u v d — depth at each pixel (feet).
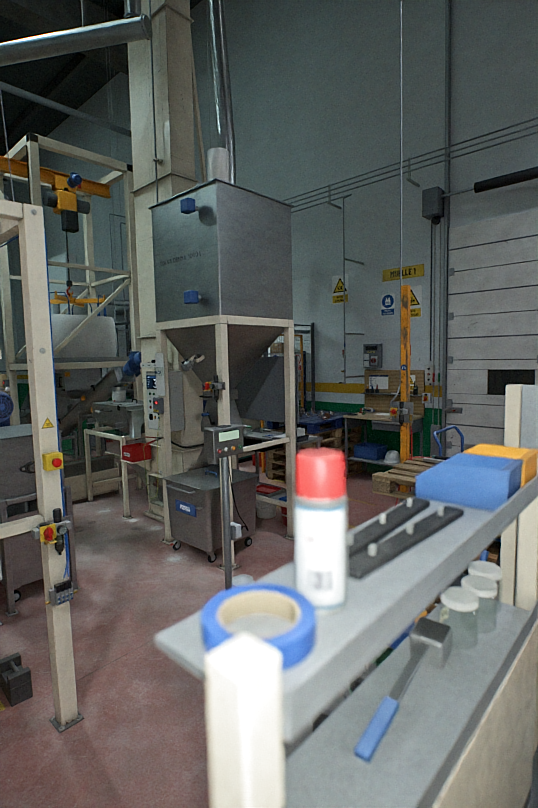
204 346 12.607
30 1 23.492
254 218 12.122
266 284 12.588
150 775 6.065
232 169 12.890
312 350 23.337
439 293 18.403
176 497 12.890
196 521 12.371
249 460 24.772
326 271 22.530
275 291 12.874
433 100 18.267
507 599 4.374
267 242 12.535
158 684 7.803
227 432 9.528
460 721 2.213
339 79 21.097
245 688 0.991
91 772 6.121
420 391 19.665
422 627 2.813
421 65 18.464
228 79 12.802
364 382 21.599
